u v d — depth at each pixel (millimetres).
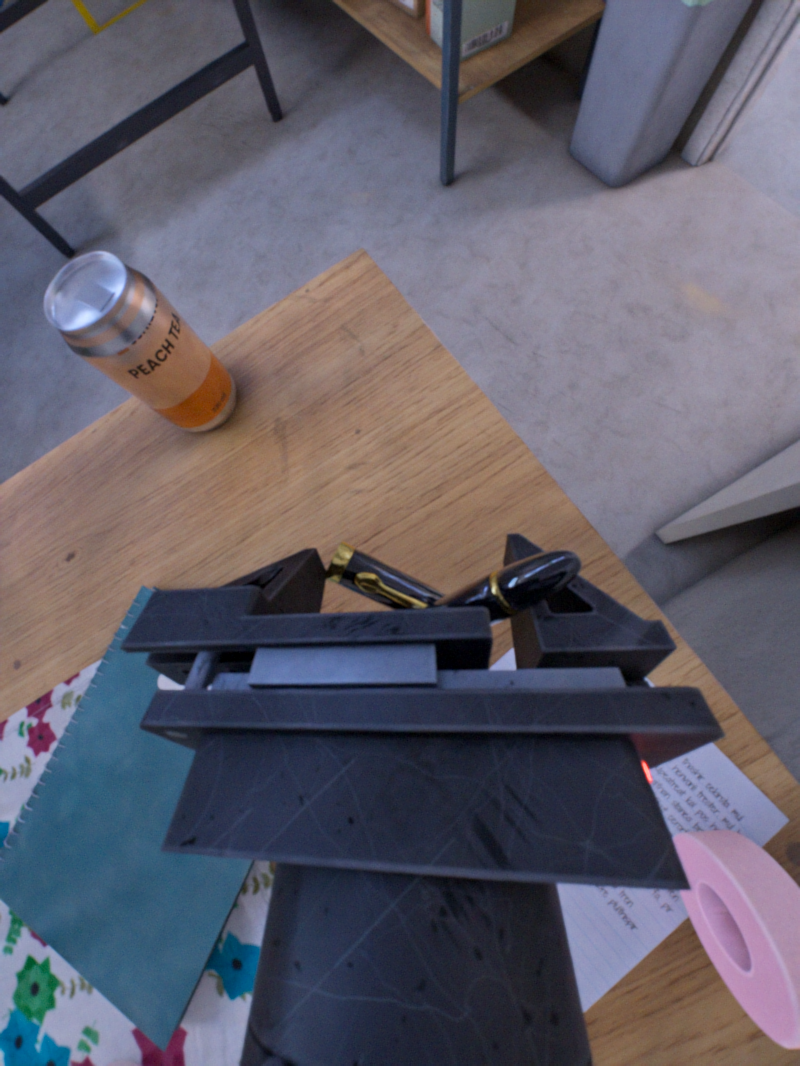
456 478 256
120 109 1664
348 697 63
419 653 69
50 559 295
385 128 1366
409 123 1352
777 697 400
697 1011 178
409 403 274
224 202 1416
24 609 289
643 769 54
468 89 1047
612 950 188
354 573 135
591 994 185
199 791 60
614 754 54
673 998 180
